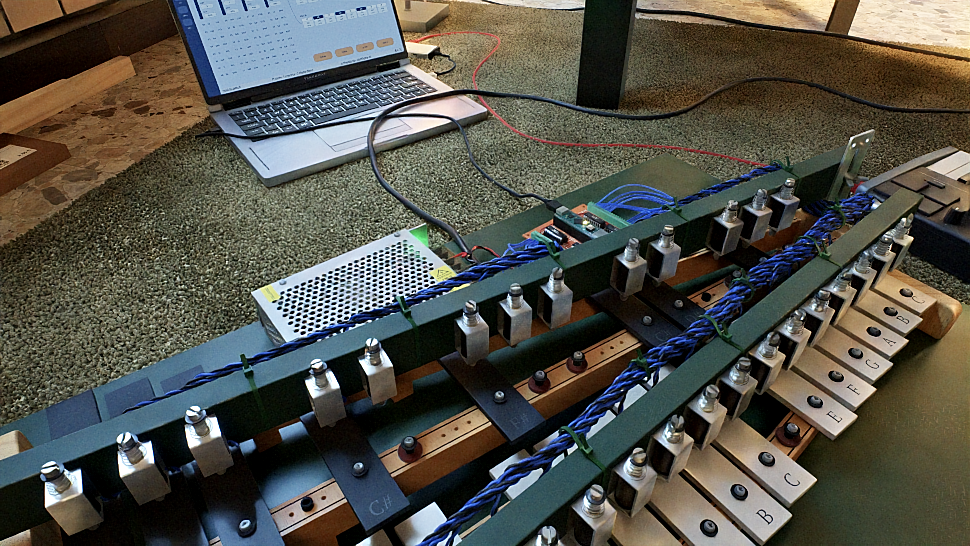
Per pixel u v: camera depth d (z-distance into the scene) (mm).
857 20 1208
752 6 1283
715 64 992
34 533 321
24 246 619
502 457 404
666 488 349
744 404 362
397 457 356
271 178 697
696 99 886
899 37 1129
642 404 337
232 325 528
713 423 335
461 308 375
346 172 727
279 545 307
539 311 413
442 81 943
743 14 1241
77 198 709
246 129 790
